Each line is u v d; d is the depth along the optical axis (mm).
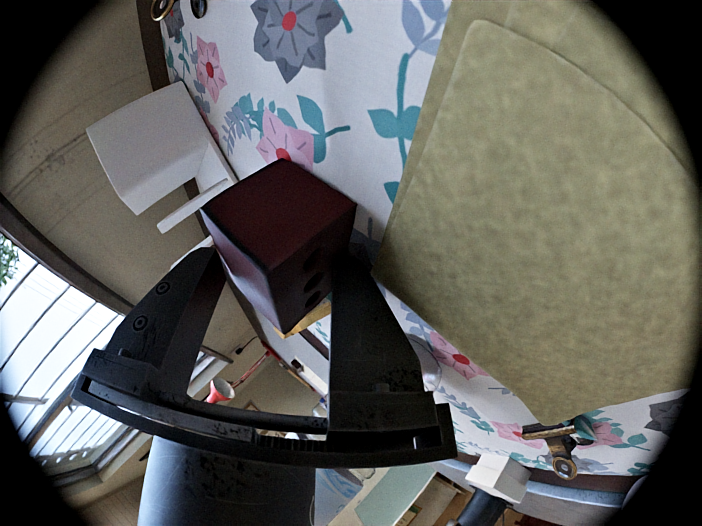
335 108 80
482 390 134
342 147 91
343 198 106
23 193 123
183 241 455
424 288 105
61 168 158
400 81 59
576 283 54
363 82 66
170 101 131
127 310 392
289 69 78
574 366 68
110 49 120
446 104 53
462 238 76
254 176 108
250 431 65
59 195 173
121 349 68
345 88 71
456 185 66
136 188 131
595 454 83
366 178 94
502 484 156
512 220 60
